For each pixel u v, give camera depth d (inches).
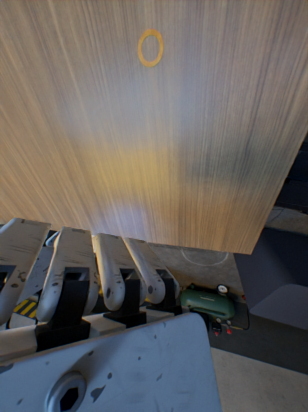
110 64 6.83
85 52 6.82
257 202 8.83
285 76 5.67
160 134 8.03
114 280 2.05
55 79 7.79
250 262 35.60
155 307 2.36
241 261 40.29
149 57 6.35
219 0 5.06
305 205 26.13
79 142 9.56
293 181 22.46
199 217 10.56
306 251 31.63
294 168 24.02
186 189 9.54
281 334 54.27
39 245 2.07
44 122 9.38
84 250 2.37
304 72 5.50
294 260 28.49
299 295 24.49
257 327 56.86
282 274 25.48
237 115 6.72
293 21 4.93
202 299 57.20
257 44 5.40
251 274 33.79
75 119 8.75
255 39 5.35
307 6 4.71
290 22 4.96
